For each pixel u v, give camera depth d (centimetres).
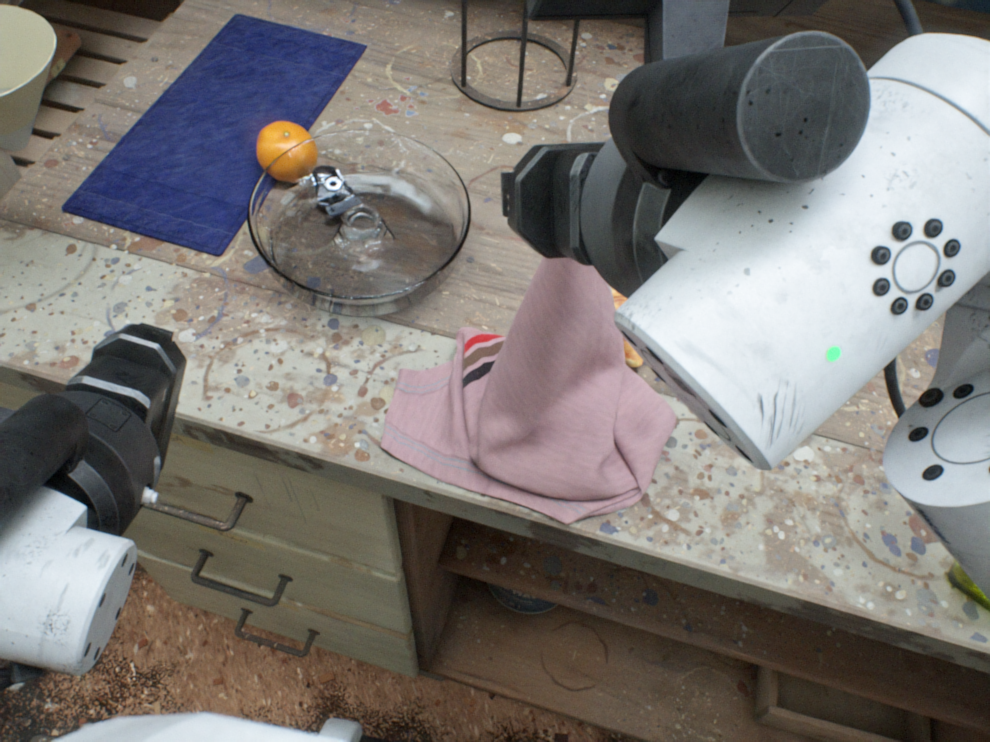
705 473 65.4
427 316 73.2
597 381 66.1
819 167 19.2
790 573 60.9
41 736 130.1
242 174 81.9
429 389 68.4
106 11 117.3
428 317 73.1
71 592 35.6
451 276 76.0
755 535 62.5
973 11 88.9
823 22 92.8
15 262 74.8
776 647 99.6
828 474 65.7
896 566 61.5
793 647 99.7
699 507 63.6
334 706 134.3
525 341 56.6
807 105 18.7
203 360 69.5
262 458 68.6
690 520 63.0
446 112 89.3
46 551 36.3
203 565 101.1
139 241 76.8
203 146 84.0
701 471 65.4
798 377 20.7
